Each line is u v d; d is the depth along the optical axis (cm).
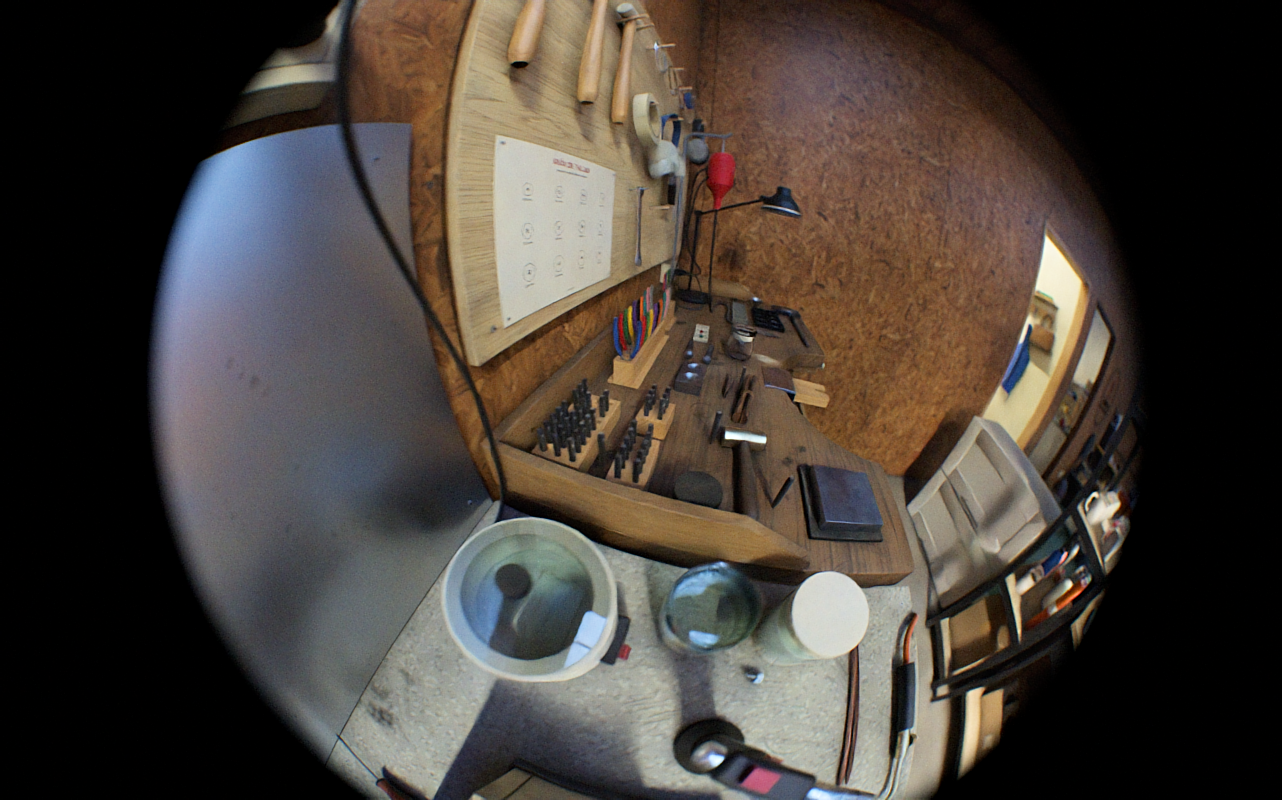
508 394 33.5
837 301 114.5
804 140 81.7
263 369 5.7
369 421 14.7
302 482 8.6
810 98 68.7
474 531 28.3
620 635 17.8
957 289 84.8
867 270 102.0
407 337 17.3
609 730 12.1
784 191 66.8
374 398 15.1
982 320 83.5
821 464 40.2
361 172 5.3
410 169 12.4
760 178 97.8
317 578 7.7
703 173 103.6
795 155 87.0
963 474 85.8
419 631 15.7
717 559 27.6
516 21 9.4
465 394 26.1
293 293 7.1
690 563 29.6
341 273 10.3
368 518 14.2
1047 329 71.6
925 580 80.8
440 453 22.8
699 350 72.4
